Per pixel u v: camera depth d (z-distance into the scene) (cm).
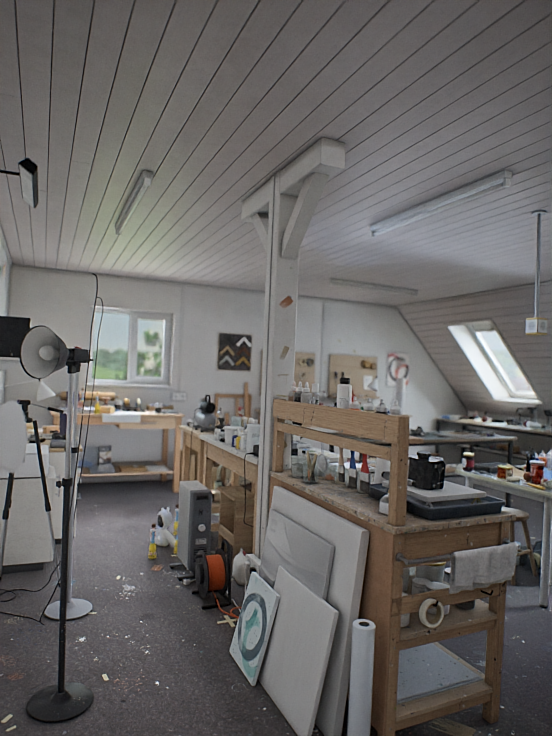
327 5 154.6
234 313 687.1
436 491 208.3
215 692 217.9
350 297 727.9
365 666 177.1
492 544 202.8
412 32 165.1
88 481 611.6
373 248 448.7
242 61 185.3
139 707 205.3
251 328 697.0
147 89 206.4
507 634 277.8
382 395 784.4
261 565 257.0
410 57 178.4
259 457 293.3
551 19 154.6
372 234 381.4
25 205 363.5
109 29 169.3
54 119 234.0
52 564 352.7
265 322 293.7
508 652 258.6
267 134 242.6
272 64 186.5
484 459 817.6
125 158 276.4
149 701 209.5
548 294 564.0
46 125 240.2
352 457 215.8
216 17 162.0
